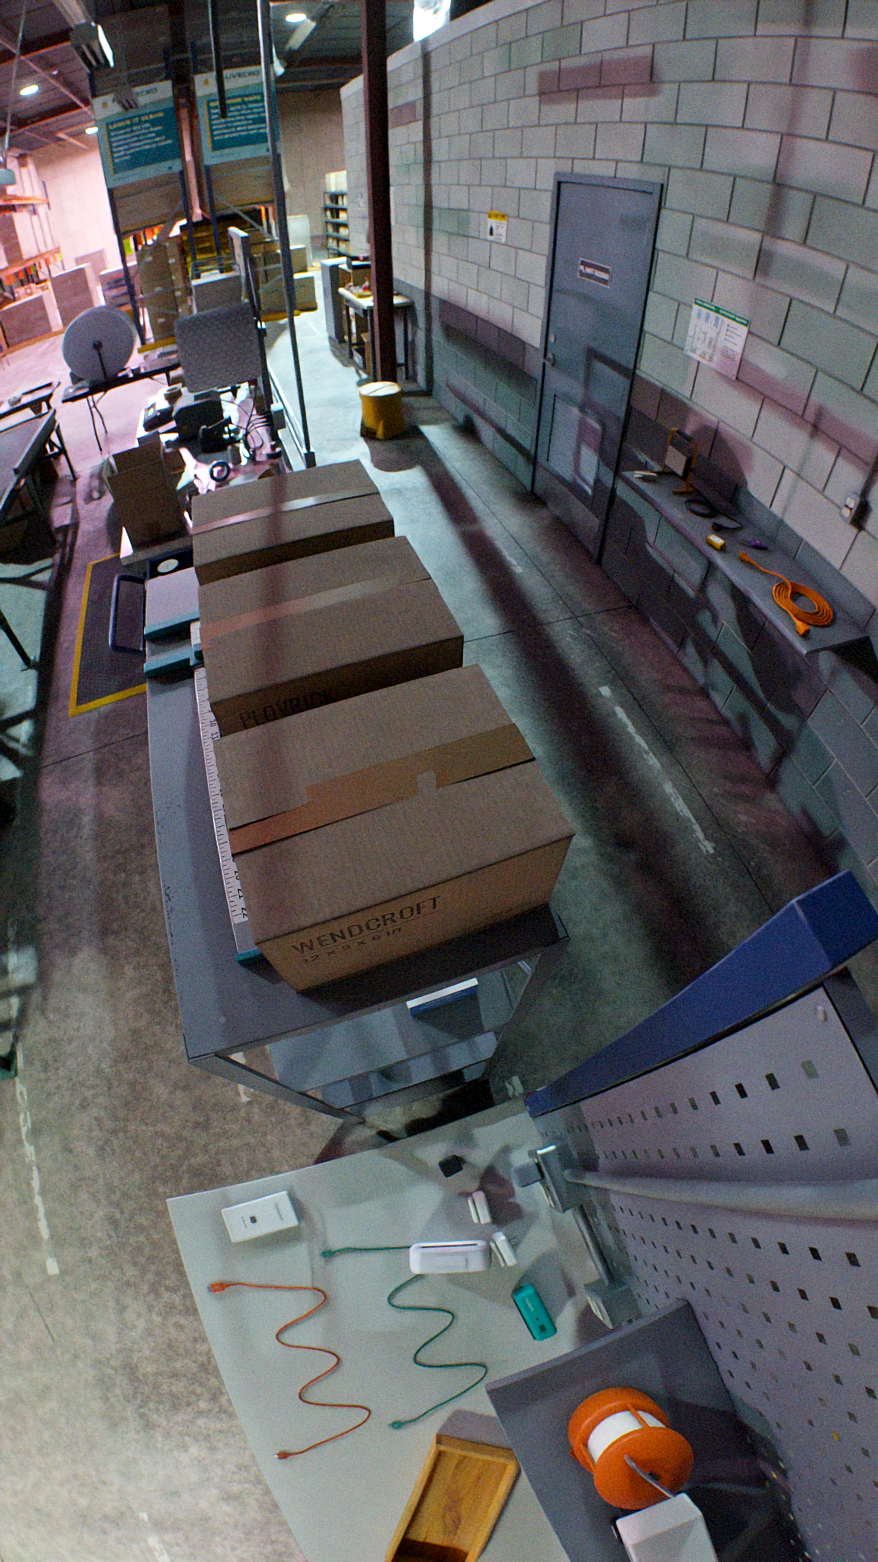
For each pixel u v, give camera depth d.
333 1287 0.810
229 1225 0.852
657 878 2.247
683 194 1.550
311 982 0.619
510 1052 1.888
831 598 1.842
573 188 2.072
